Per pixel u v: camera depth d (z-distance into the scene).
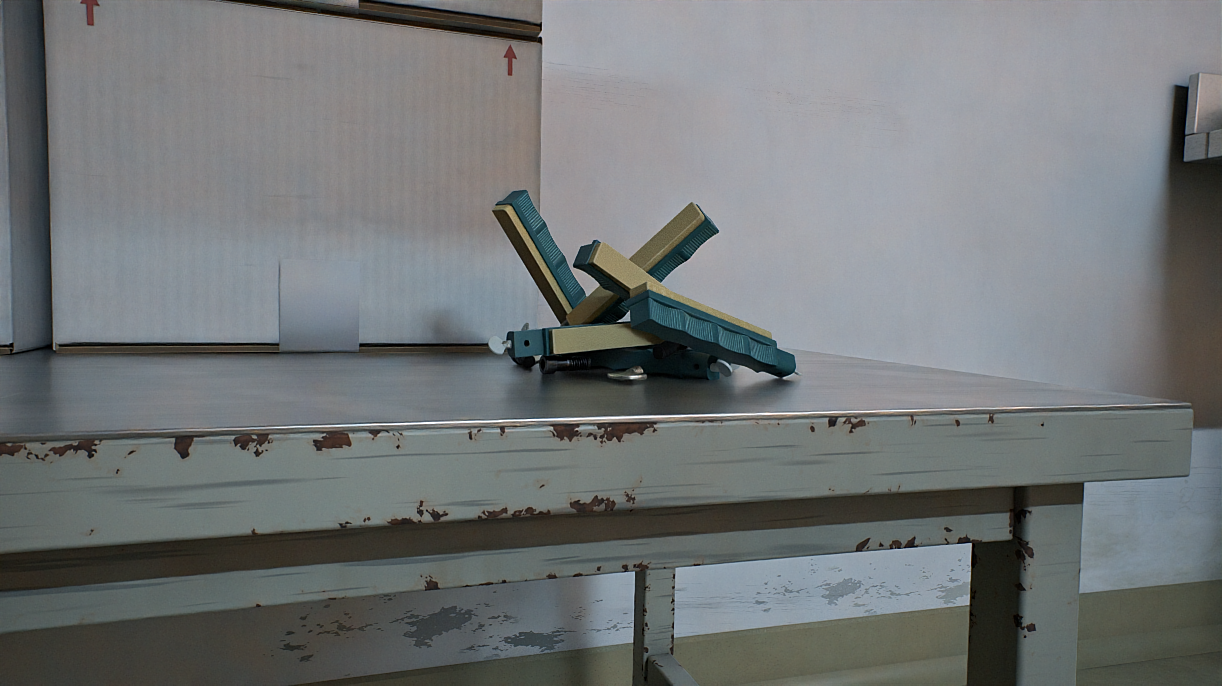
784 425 0.311
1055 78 1.213
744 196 1.069
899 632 1.180
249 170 0.517
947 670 1.202
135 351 0.504
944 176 1.164
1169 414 0.371
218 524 0.251
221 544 0.283
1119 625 1.310
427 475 0.270
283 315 0.527
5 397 0.305
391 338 0.551
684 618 1.079
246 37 0.512
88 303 0.494
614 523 0.328
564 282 0.481
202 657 0.900
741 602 1.104
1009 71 1.187
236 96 0.512
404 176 0.547
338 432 0.261
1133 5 1.249
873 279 1.138
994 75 1.179
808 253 1.104
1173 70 1.281
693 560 0.340
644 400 0.335
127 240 0.498
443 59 0.550
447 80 0.552
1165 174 1.290
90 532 0.241
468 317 0.566
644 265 0.440
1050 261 1.232
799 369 0.498
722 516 0.343
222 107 0.510
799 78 1.083
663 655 0.870
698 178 1.047
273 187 0.522
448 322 0.562
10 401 0.295
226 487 0.251
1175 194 1.299
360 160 0.538
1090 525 1.287
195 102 0.505
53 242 0.487
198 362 0.455
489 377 0.410
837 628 1.147
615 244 1.018
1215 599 1.370
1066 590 0.396
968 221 1.182
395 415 0.280
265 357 0.496
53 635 0.856
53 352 0.498
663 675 0.828
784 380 0.429
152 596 0.278
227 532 0.252
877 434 0.324
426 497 0.270
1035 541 0.388
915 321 1.164
